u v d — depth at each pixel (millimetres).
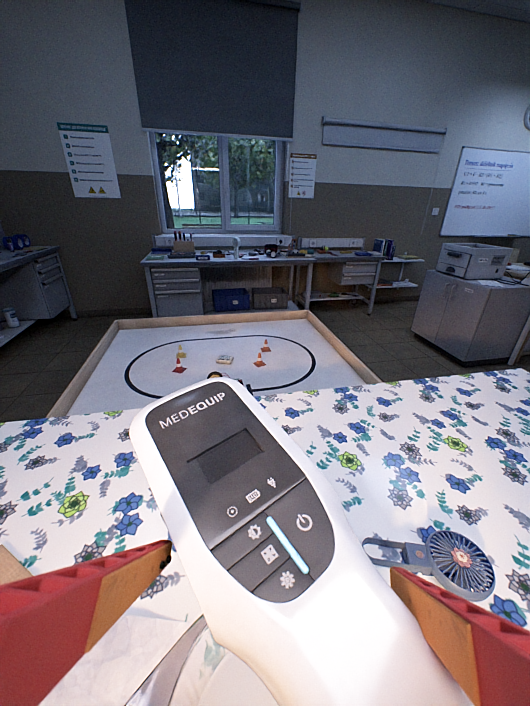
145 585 93
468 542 459
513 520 515
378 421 747
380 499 548
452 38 2889
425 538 484
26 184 2691
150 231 3089
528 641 58
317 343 1590
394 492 562
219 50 2552
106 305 3331
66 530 482
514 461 637
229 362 1356
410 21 2756
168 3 2357
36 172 2667
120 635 362
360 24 2688
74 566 73
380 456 642
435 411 789
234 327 1767
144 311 3447
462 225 3830
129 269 3212
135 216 2997
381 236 3671
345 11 2624
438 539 454
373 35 2745
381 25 2724
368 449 660
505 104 3277
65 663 59
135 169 2819
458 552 431
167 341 1570
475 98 3183
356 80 2877
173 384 1202
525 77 3194
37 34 2286
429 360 2576
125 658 343
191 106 2682
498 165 3567
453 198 3635
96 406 1062
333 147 3103
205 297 3437
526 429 731
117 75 2493
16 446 643
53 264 2858
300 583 90
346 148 3134
